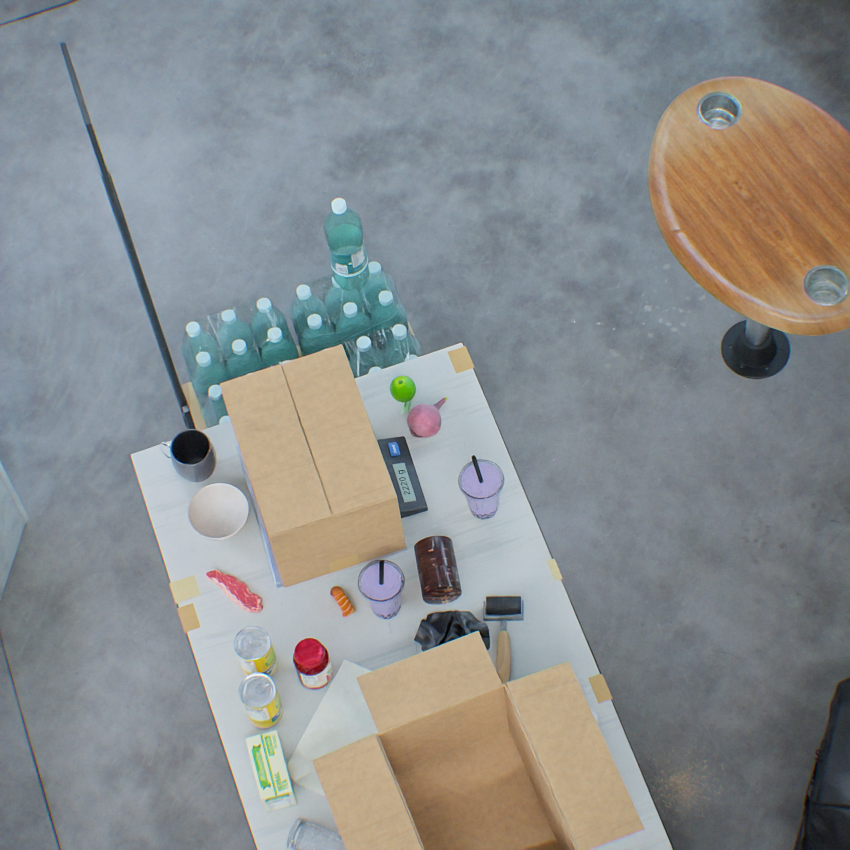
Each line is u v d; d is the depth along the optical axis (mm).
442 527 4485
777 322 4876
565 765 3971
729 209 5021
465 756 4231
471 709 4092
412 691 4069
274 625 4404
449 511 4502
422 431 4543
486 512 4451
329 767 4010
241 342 5202
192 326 5235
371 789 3976
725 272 4937
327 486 4235
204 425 5474
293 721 4299
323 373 4361
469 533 4474
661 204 5035
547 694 4045
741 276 4929
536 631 4356
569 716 4023
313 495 4228
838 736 4608
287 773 4167
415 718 4040
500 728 4229
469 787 4199
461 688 4062
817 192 5027
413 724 4047
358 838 3938
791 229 4982
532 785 4191
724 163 5085
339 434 4290
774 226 4989
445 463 4557
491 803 4179
